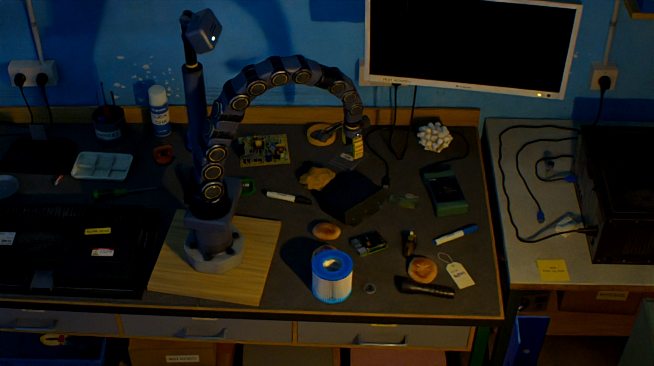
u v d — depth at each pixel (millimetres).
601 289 2340
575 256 2408
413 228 2591
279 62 2175
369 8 2210
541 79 2216
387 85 2806
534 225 2510
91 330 2715
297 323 2564
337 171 2799
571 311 2949
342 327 2526
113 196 2821
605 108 2766
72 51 2963
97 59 2970
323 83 2213
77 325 2708
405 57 2296
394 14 2204
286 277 2523
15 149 3050
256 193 2775
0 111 3156
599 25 2569
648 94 2700
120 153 2952
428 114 2875
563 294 2902
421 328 2479
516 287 2386
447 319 2364
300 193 2751
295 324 2548
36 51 2986
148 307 2525
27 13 2886
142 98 3053
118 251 2582
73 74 3028
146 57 2934
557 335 3195
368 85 2818
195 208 2434
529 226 2510
